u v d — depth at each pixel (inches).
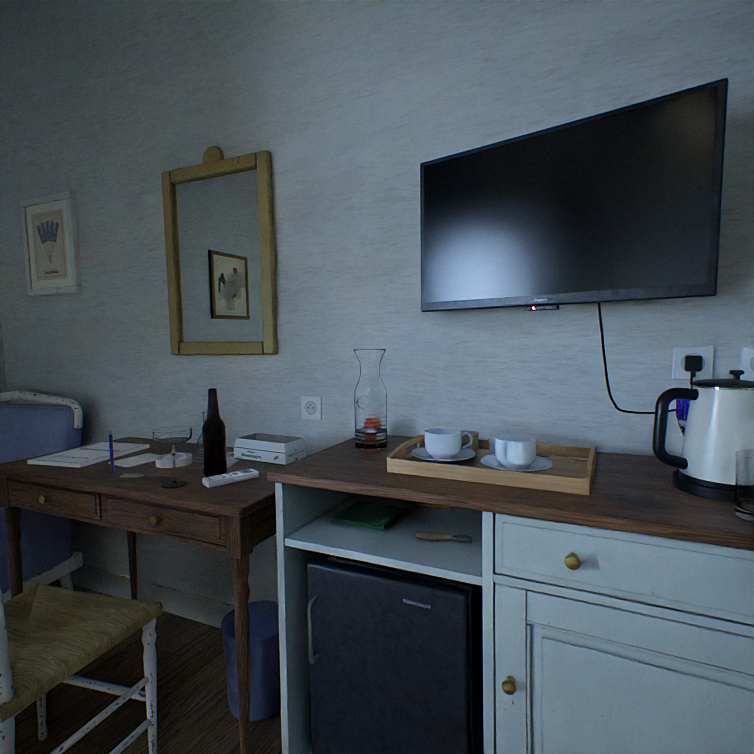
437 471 44.47
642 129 44.26
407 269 63.07
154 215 81.31
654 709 35.22
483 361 59.76
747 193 47.78
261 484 56.99
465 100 58.38
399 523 51.53
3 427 88.18
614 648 36.24
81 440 93.78
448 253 56.66
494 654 40.14
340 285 67.44
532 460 43.93
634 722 35.85
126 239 84.52
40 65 90.15
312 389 70.69
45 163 91.85
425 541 46.95
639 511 35.63
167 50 77.31
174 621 83.74
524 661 38.79
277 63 69.03
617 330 53.30
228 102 73.13
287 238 70.56
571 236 48.43
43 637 49.28
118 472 63.46
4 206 98.11
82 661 46.41
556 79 54.08
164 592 86.41
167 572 86.42
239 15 71.10
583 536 36.08
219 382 78.12
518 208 51.40
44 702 60.13
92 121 85.70
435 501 40.28
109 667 72.66
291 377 72.11
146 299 83.62
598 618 36.20
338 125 65.73
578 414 55.61
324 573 47.76
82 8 84.43
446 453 47.40
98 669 72.31
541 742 39.09
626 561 34.99
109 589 92.70
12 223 97.49
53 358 95.46
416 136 61.25
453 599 42.21
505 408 59.06
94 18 83.44
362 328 66.49
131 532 85.37
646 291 44.90
